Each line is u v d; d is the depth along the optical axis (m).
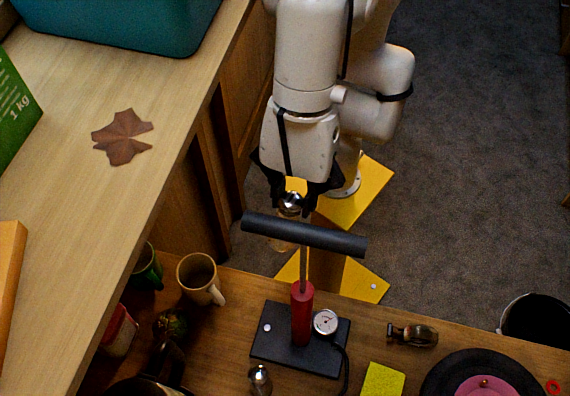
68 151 0.505
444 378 0.948
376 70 1.000
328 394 0.974
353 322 1.048
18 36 0.591
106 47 0.582
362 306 1.066
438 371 0.953
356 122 1.061
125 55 0.575
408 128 2.469
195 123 0.534
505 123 2.487
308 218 2.206
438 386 0.940
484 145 2.416
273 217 0.647
